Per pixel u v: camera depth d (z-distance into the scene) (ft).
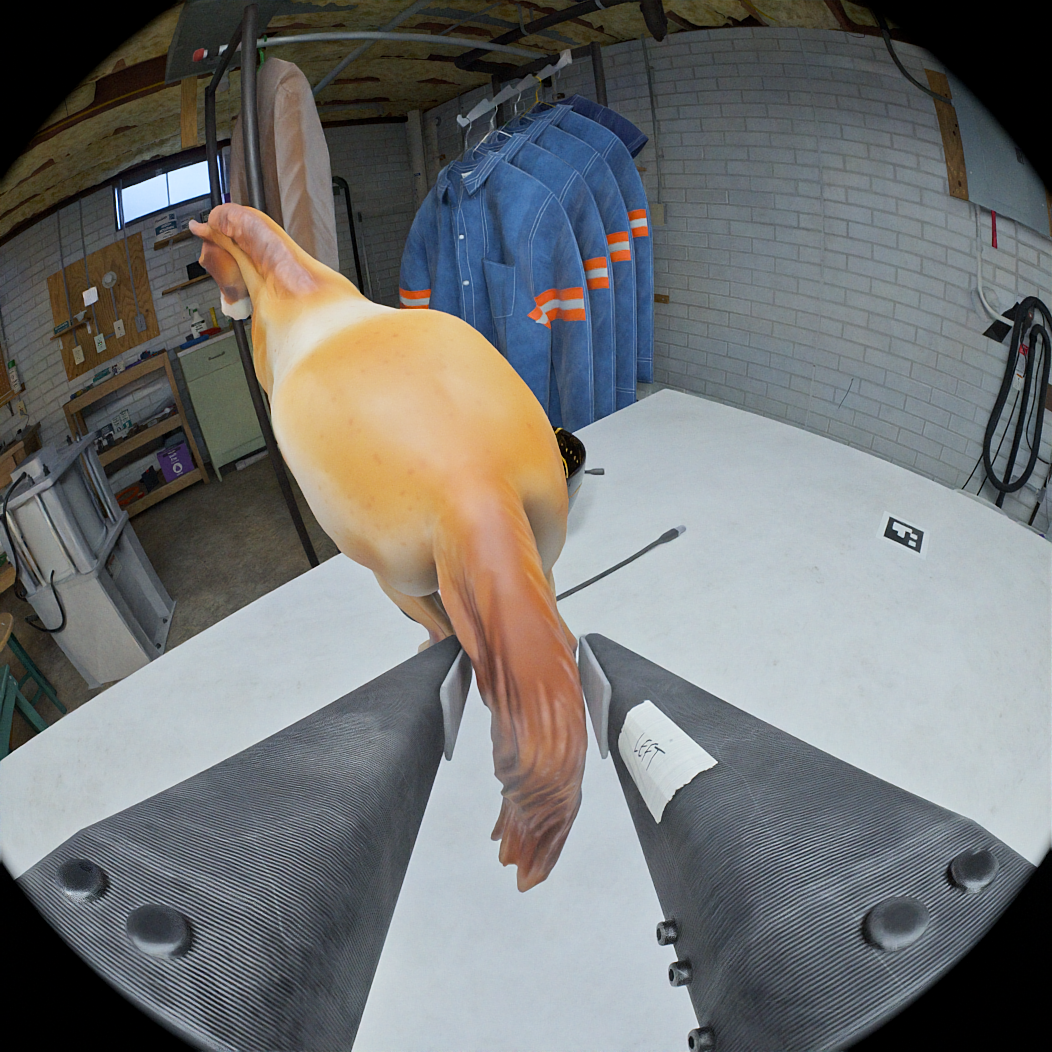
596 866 0.930
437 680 0.232
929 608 1.396
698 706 0.175
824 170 4.198
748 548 1.850
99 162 3.890
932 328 4.192
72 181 3.866
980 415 4.074
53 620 3.619
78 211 4.947
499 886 0.906
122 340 7.176
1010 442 3.783
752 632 1.487
